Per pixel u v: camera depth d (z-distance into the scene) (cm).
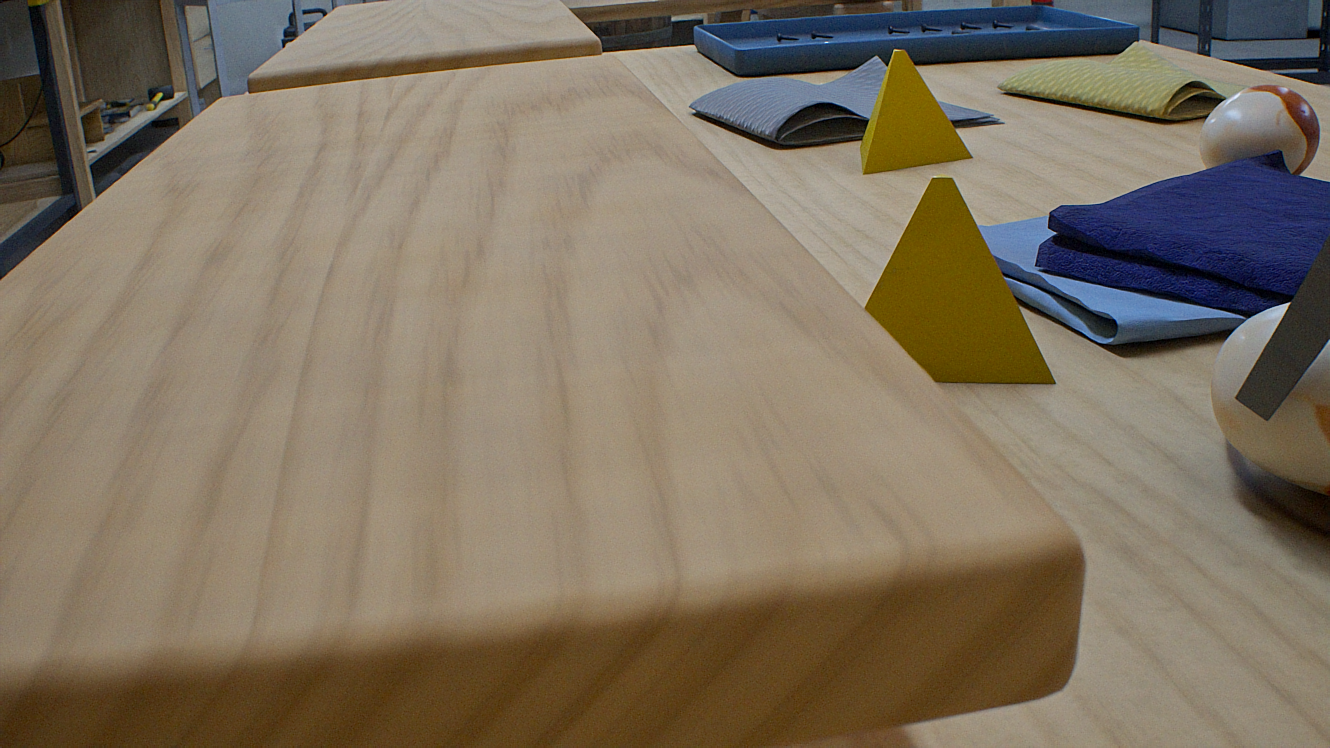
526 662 10.0
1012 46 82.9
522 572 10.5
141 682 9.5
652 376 14.5
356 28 61.9
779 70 81.2
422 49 49.4
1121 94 62.8
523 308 17.2
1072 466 26.5
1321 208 37.6
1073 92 65.5
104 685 9.5
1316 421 22.4
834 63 81.5
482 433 13.3
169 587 10.6
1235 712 18.3
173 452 13.3
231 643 9.8
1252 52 590.8
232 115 36.9
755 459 12.3
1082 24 92.4
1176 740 17.9
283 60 50.6
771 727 10.6
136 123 423.0
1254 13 632.8
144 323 17.8
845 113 60.1
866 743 18.5
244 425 13.9
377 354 15.8
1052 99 67.2
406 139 30.2
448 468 12.5
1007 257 38.2
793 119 59.8
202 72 506.1
